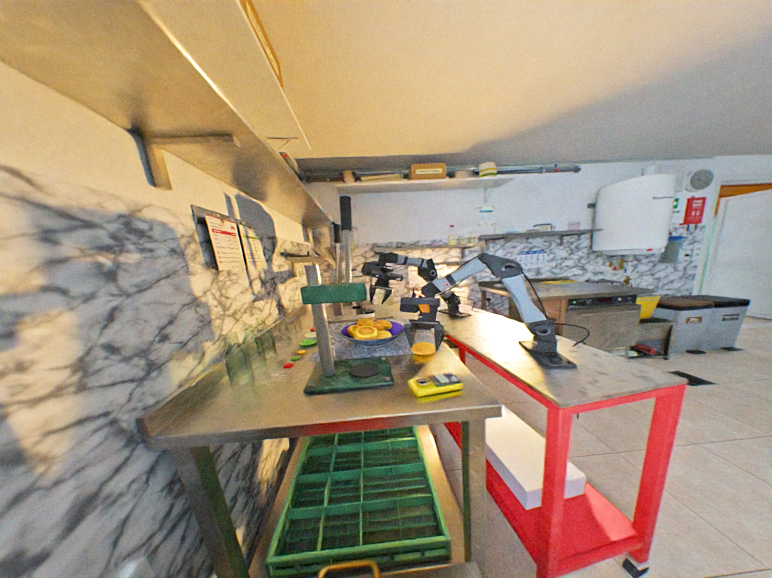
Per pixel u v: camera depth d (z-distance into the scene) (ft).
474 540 1.803
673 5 2.415
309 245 6.349
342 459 3.148
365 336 2.400
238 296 2.631
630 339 5.521
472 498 1.710
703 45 2.931
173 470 1.600
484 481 1.682
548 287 6.135
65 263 1.150
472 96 3.631
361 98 3.532
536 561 2.034
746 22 2.653
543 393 1.696
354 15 2.332
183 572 1.589
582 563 1.990
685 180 6.560
